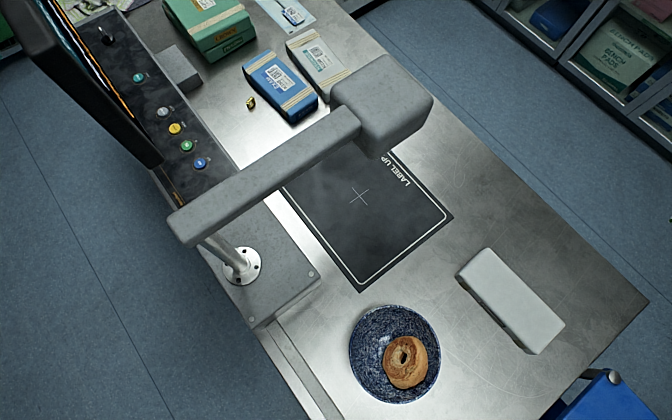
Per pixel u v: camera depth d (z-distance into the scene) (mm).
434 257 697
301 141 403
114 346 1474
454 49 2041
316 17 917
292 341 642
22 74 1961
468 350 638
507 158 1794
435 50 2037
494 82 1960
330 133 407
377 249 698
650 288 1569
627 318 659
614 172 1769
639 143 1829
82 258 1602
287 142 402
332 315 658
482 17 2129
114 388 1419
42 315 1515
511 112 1891
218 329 1499
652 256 1620
